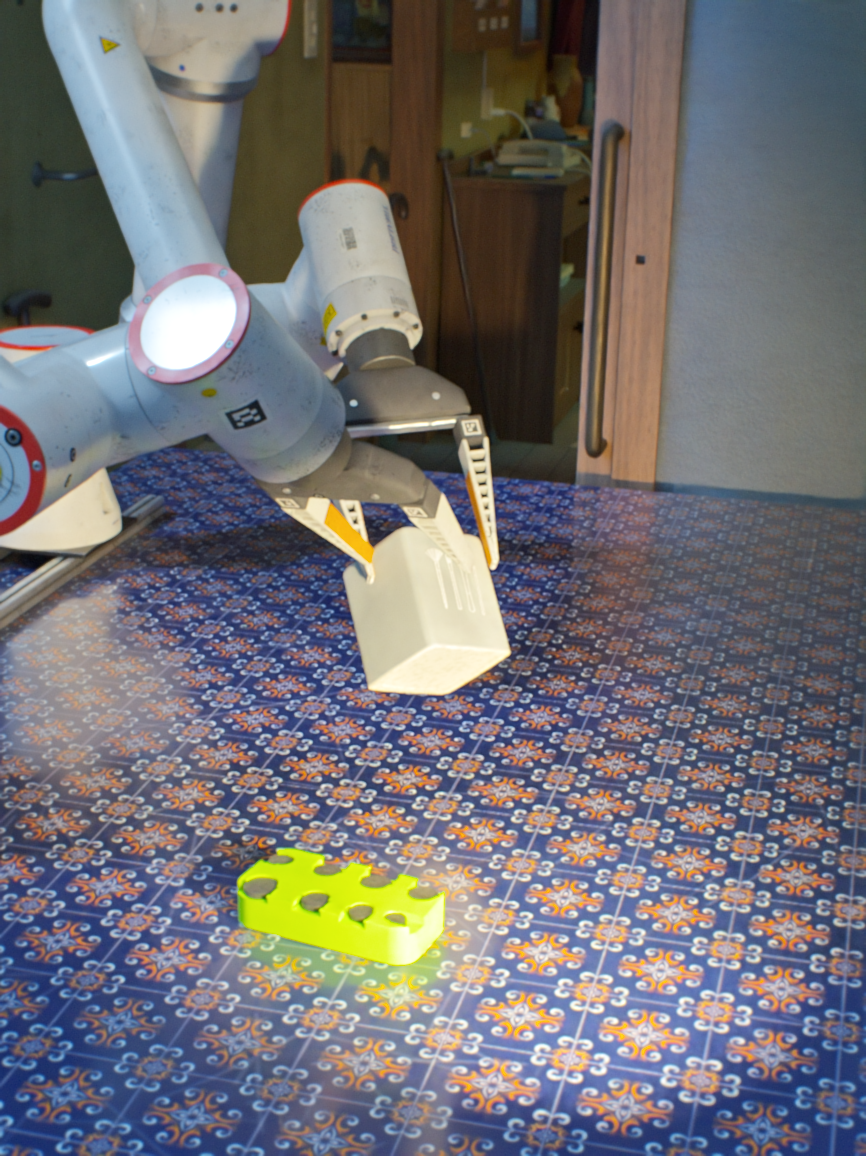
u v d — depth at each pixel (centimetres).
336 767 148.1
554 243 519.7
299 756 150.0
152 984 116.3
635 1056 109.9
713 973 119.2
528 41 615.3
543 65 650.3
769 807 143.0
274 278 393.7
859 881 131.7
